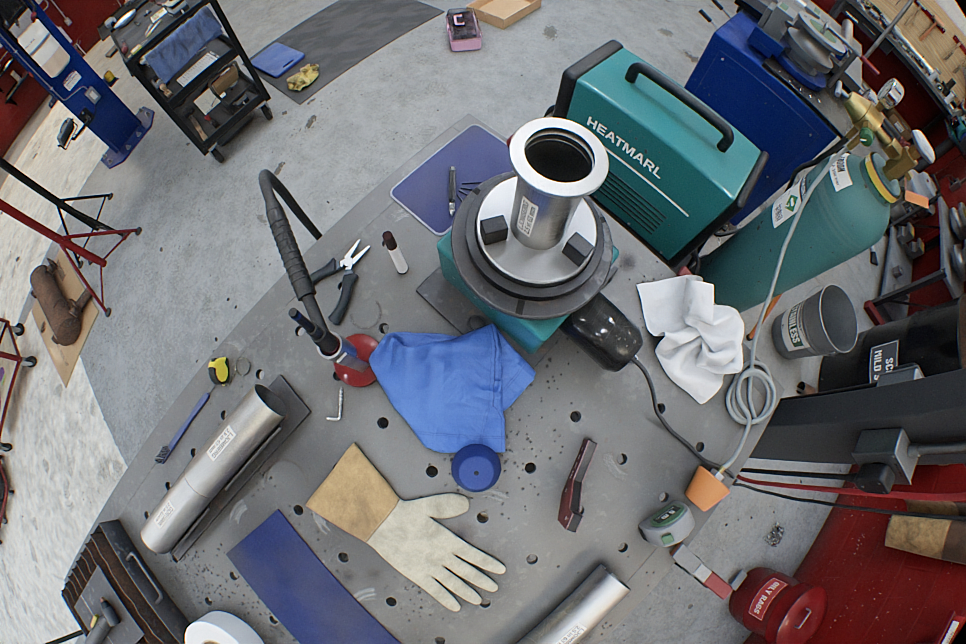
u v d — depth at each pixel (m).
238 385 0.548
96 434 1.339
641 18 2.033
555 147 0.326
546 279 0.398
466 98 1.776
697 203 0.647
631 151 0.682
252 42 2.023
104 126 1.583
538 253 0.406
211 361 0.519
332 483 0.503
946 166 1.193
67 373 1.414
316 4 2.114
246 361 0.558
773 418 0.713
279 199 1.638
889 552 0.704
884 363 0.957
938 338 0.676
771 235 0.577
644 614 1.159
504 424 0.521
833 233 0.432
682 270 0.611
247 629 0.428
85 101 1.336
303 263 0.426
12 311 1.535
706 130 0.606
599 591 0.418
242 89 1.516
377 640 0.441
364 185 1.643
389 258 0.598
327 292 0.585
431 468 1.133
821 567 1.013
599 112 0.662
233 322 1.487
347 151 1.698
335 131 1.736
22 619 0.859
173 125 1.838
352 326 0.571
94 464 1.296
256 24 2.095
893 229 1.488
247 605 0.451
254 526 0.489
